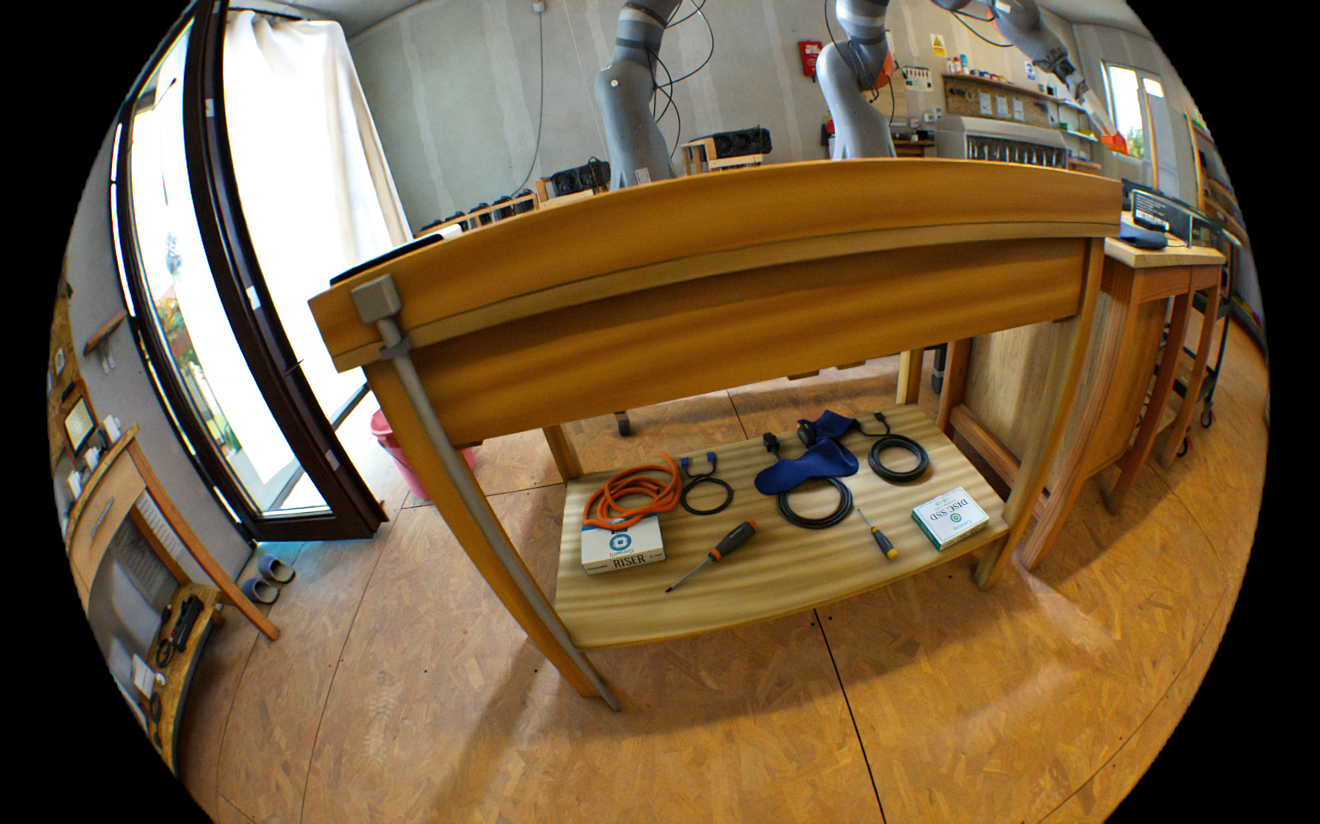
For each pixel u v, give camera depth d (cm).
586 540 80.4
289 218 138.5
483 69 227.5
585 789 56.5
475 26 209.1
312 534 120.8
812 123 264.7
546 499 128.5
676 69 241.9
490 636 88.8
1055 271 37.5
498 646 86.3
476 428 41.9
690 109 257.5
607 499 92.0
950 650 63.7
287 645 84.6
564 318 37.2
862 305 38.6
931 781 43.5
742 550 76.0
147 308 72.6
